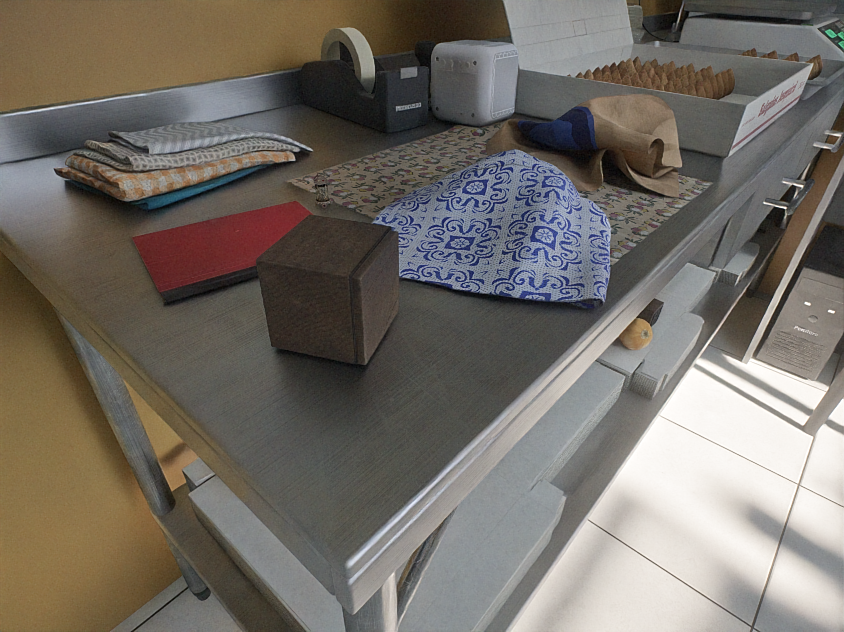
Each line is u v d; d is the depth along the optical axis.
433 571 0.716
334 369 0.292
